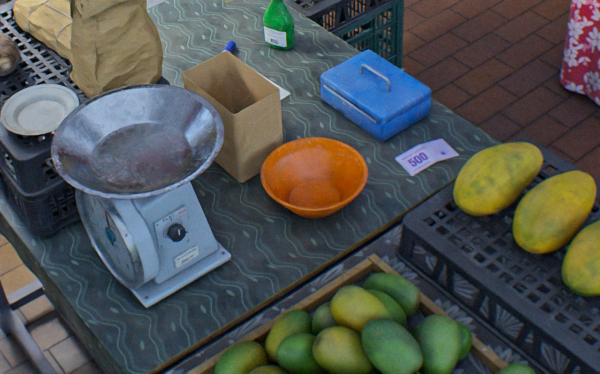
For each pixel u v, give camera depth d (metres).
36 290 2.978
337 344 1.588
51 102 2.106
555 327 1.627
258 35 2.618
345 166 2.095
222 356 1.701
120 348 1.830
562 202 1.722
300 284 1.950
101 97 1.939
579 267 1.633
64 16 2.249
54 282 1.987
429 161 2.130
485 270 1.754
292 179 2.123
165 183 1.776
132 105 1.940
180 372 1.768
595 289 1.622
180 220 1.869
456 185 1.856
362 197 2.081
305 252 1.974
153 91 1.943
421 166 2.126
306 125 2.296
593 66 3.443
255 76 2.168
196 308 1.889
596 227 1.664
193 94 1.912
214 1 2.779
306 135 2.267
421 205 1.910
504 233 1.821
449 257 1.791
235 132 2.076
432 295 1.840
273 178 2.088
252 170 2.164
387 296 1.721
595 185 1.888
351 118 2.281
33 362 2.761
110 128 1.919
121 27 1.990
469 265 1.769
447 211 1.889
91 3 1.930
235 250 2.002
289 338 1.649
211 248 1.959
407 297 1.757
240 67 2.212
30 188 2.006
